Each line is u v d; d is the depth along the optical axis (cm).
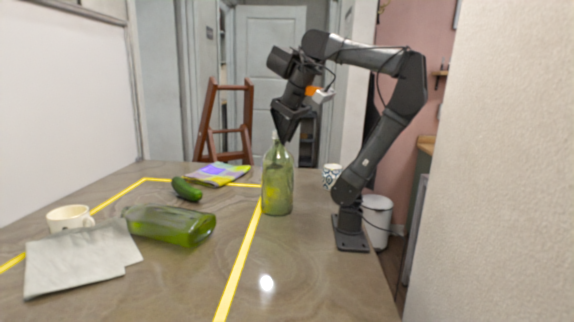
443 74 203.5
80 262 62.0
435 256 55.0
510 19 38.2
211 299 53.7
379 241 226.5
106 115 112.5
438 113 225.2
